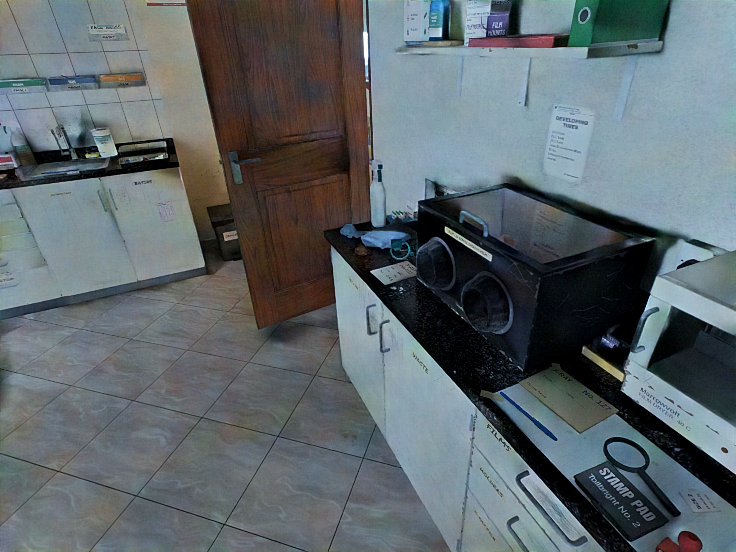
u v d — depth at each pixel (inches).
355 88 89.38
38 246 104.83
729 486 28.87
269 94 81.18
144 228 112.56
